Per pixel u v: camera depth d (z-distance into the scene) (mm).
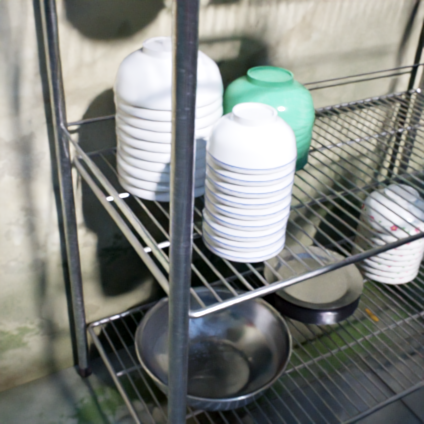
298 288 1205
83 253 1107
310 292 1196
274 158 663
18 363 1161
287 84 898
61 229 1056
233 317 1148
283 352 1033
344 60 1200
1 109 893
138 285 1220
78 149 849
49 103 927
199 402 931
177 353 650
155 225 1163
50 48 843
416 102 1332
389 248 780
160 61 775
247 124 666
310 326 1379
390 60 1269
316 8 1100
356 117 1304
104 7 896
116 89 804
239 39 1048
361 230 1306
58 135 918
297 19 1090
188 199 545
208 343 1124
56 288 1116
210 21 1000
